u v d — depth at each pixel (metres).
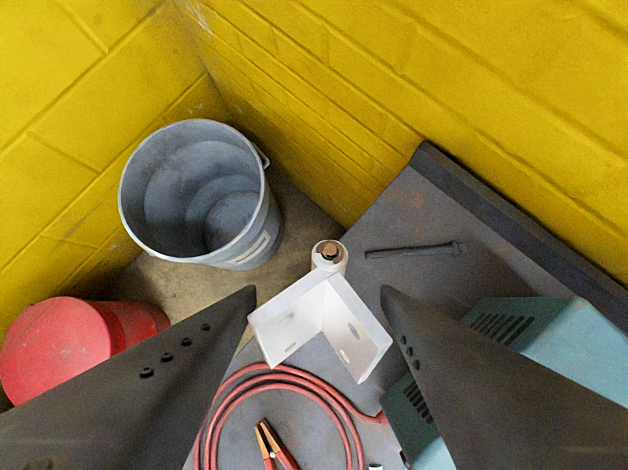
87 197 0.991
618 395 0.262
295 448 0.450
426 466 0.261
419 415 0.319
